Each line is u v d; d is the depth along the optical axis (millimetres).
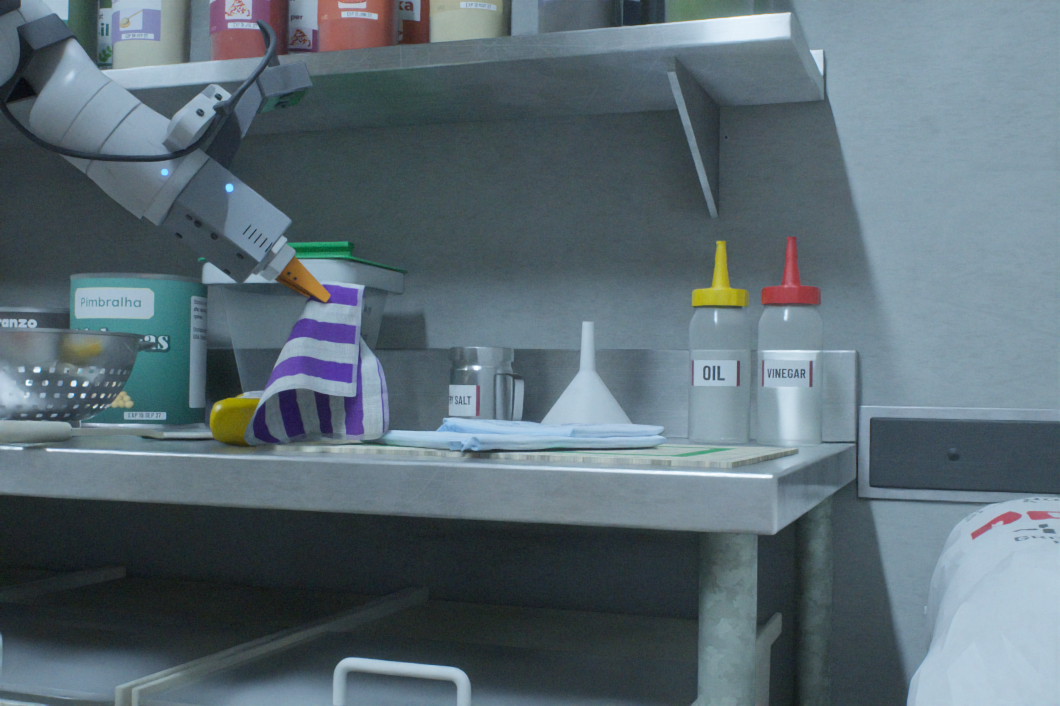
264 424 1028
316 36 1492
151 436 1139
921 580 1353
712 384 1278
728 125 1430
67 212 1731
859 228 1380
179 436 1160
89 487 988
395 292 1496
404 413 1534
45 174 1745
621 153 1471
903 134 1367
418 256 1555
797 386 1232
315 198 1604
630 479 843
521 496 869
